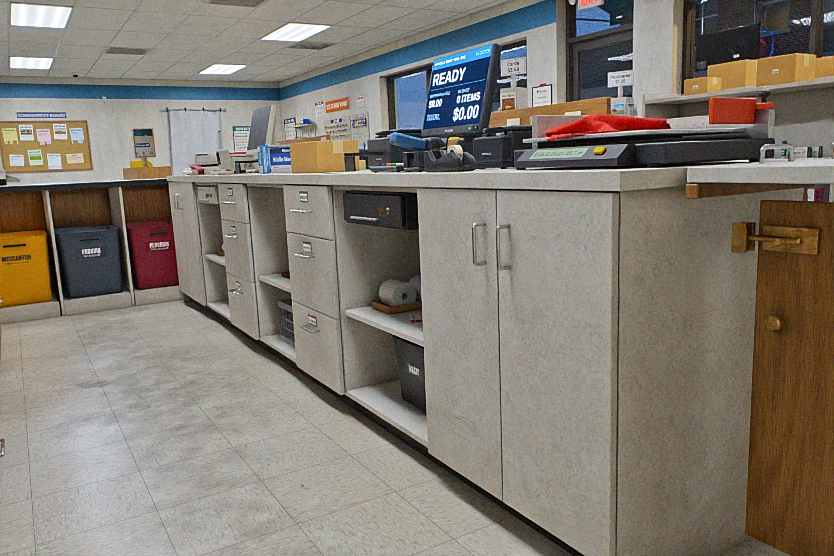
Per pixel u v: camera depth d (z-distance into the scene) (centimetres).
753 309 154.4
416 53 966.5
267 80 1415.2
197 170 415.6
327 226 243.5
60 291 458.9
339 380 252.1
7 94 1198.4
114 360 346.8
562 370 144.4
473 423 177.0
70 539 178.2
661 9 607.9
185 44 971.3
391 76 1062.2
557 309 143.4
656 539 146.3
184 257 462.2
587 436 140.3
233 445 234.2
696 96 382.4
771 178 115.0
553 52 731.3
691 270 141.0
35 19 772.7
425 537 172.1
